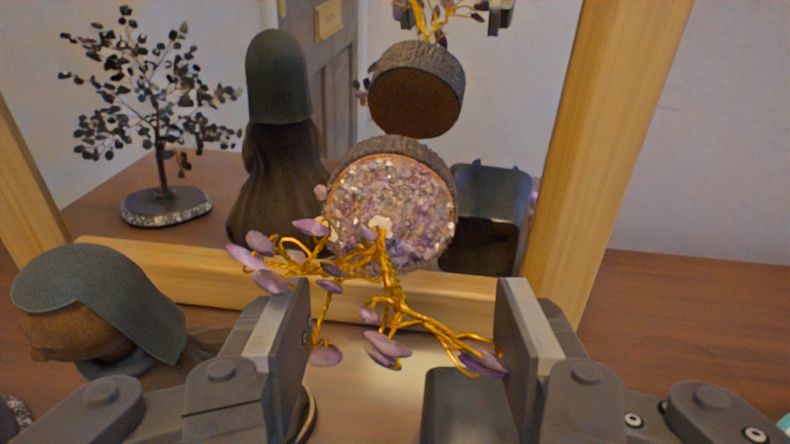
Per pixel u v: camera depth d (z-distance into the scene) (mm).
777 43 262
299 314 124
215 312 328
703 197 343
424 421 227
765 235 361
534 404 103
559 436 72
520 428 108
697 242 376
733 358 303
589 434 79
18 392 296
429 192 182
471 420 223
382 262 151
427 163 183
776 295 331
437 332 124
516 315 114
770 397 288
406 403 288
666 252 388
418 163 182
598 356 305
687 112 298
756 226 356
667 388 292
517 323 111
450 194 187
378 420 282
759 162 317
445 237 193
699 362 302
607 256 353
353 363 304
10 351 313
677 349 307
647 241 382
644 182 341
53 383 299
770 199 337
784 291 333
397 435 277
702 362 302
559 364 95
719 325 317
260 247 102
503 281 129
